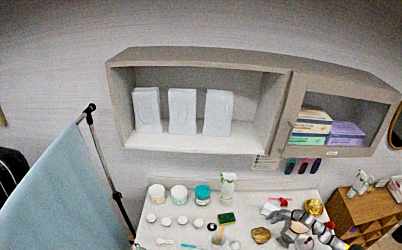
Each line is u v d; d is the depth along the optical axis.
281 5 0.651
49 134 1.096
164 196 1.162
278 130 0.677
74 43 0.772
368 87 0.547
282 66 0.590
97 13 0.698
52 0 0.644
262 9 0.670
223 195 1.113
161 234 0.984
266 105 0.764
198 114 0.945
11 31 0.705
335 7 0.614
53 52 0.792
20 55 0.790
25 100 0.955
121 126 0.736
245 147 0.781
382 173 1.177
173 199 1.145
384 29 0.610
